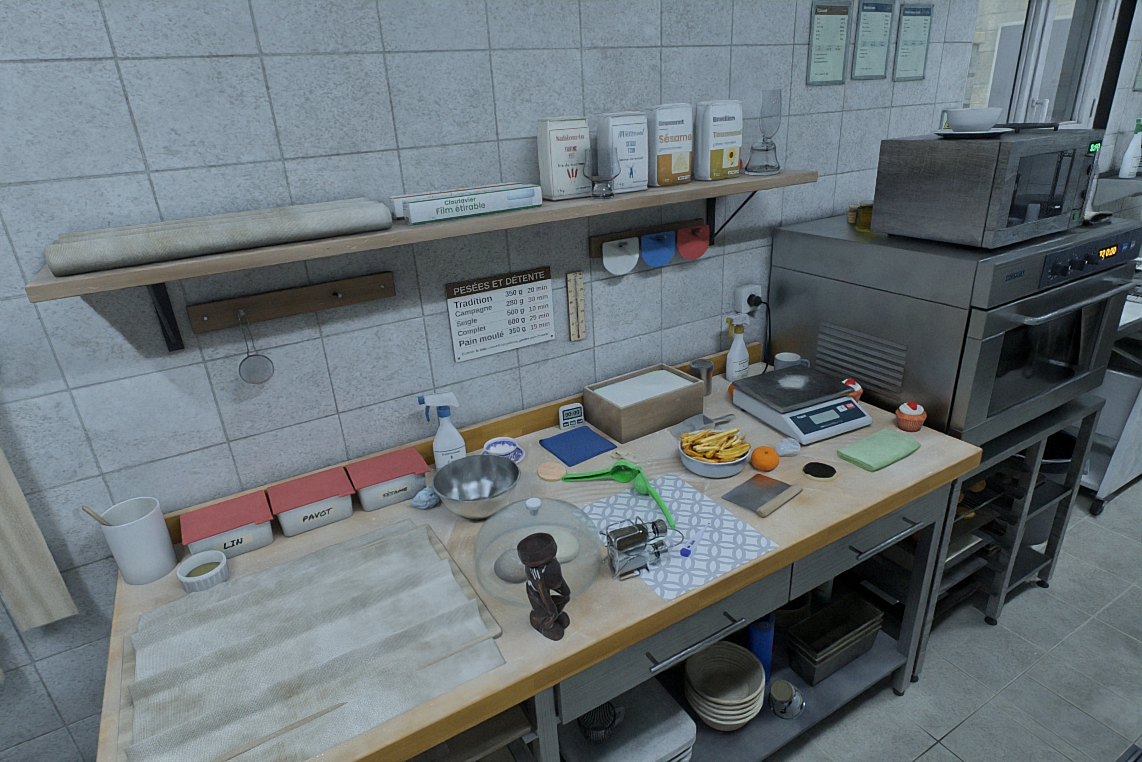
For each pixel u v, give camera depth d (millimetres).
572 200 1539
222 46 1251
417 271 1586
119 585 1349
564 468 1667
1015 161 1568
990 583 2265
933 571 1897
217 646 1157
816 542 1391
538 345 1827
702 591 1243
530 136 1622
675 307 2035
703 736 1752
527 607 1221
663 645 1285
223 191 1329
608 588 1256
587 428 1856
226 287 1388
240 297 1393
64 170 1191
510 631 1168
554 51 1583
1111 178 3088
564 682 1172
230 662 1112
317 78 1349
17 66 1115
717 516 1448
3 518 1264
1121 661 2089
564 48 1594
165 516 1455
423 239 1303
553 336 1835
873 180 2311
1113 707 1939
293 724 998
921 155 1734
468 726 1045
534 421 1871
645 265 1926
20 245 1194
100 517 1288
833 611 1980
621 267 1813
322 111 1373
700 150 1717
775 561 1335
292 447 1569
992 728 1902
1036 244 1704
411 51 1424
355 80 1386
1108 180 3079
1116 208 3312
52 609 1357
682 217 1938
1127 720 1897
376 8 1363
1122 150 3154
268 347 1469
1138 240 1890
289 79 1325
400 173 1494
